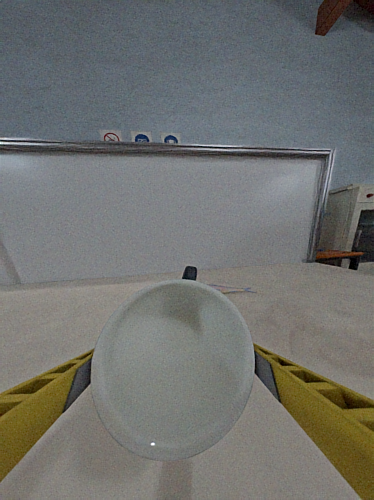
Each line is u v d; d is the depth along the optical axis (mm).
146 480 99
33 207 508
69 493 95
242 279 505
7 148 448
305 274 528
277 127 1135
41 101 905
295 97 1096
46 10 808
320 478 96
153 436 50
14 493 96
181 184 554
